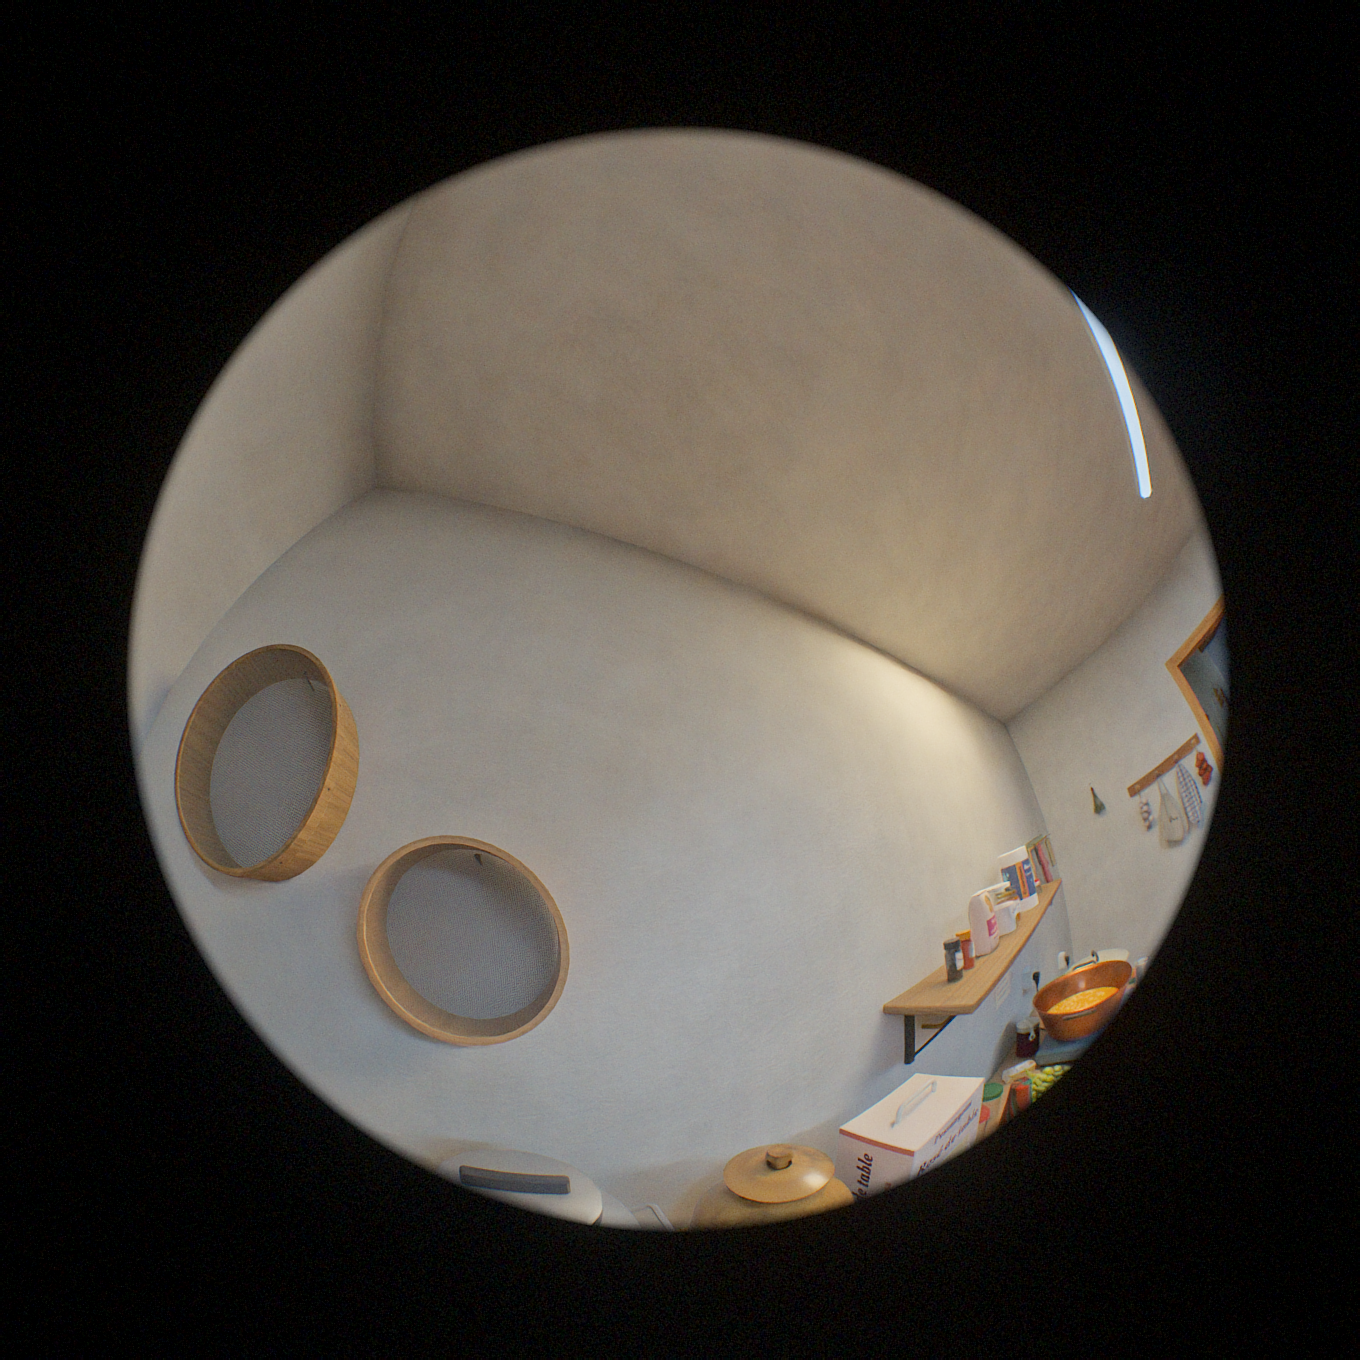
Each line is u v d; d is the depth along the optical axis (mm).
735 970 355
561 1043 219
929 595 1012
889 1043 292
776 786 596
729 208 197
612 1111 165
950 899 570
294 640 332
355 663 385
